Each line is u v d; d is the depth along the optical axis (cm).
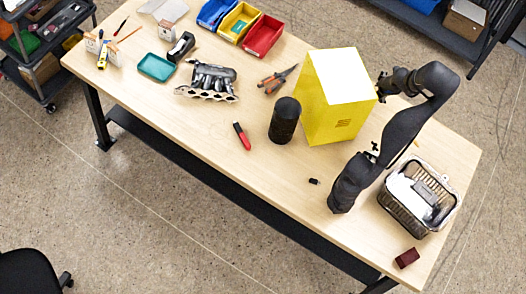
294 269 246.8
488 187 286.2
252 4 337.7
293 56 218.8
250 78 209.6
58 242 236.4
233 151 190.9
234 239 251.2
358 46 330.1
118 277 232.4
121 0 326.3
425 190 177.1
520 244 268.1
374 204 186.7
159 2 226.5
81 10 252.5
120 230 245.2
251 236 253.2
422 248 179.4
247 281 240.6
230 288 237.7
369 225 182.0
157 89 201.1
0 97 275.1
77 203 249.0
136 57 208.2
